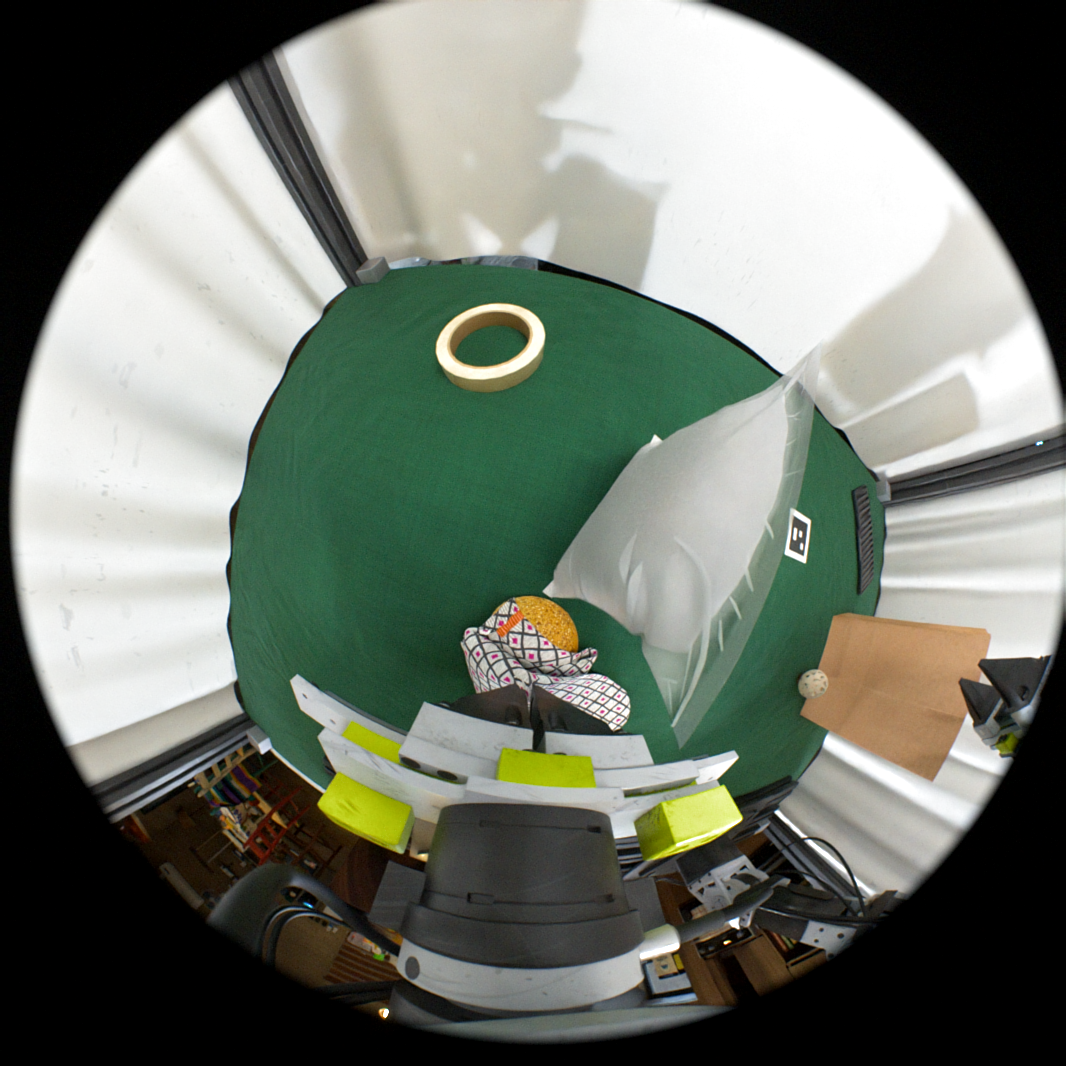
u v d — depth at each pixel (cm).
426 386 25.0
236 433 20.5
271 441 23.8
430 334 25.8
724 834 12.6
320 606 21.9
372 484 23.7
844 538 24.9
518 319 24.1
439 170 11.0
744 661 22.6
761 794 17.1
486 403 24.9
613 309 27.0
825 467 26.1
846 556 24.6
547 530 23.7
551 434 24.7
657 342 26.5
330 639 21.5
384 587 22.6
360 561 22.8
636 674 22.4
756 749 20.5
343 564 22.7
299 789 65.2
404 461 24.0
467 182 13.9
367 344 25.6
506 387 24.9
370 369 25.2
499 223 21.6
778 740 20.6
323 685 20.6
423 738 6.4
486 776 5.5
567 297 27.0
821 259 7.3
